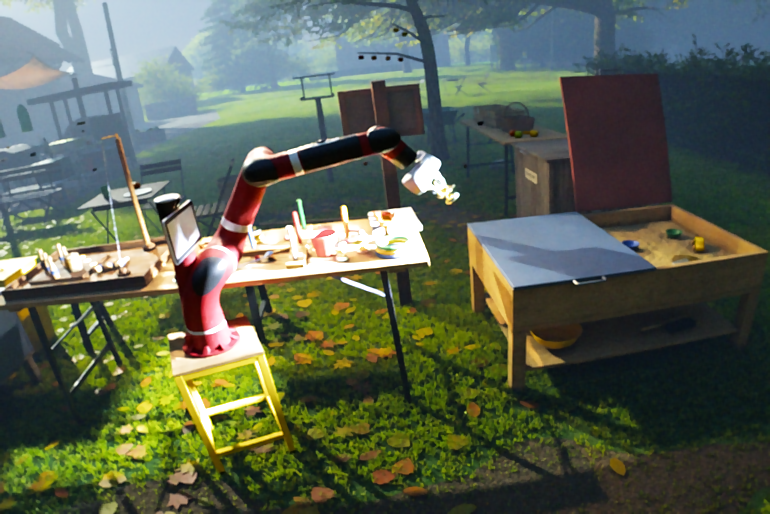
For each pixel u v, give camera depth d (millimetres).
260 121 16528
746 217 3716
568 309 1946
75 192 7785
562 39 35778
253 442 1797
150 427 2087
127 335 2894
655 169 2617
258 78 47269
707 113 5900
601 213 2620
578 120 2566
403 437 1900
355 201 5403
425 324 2782
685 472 1517
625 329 2240
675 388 1960
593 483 1556
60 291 1851
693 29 40544
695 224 2413
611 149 2594
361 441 1929
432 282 3253
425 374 2295
